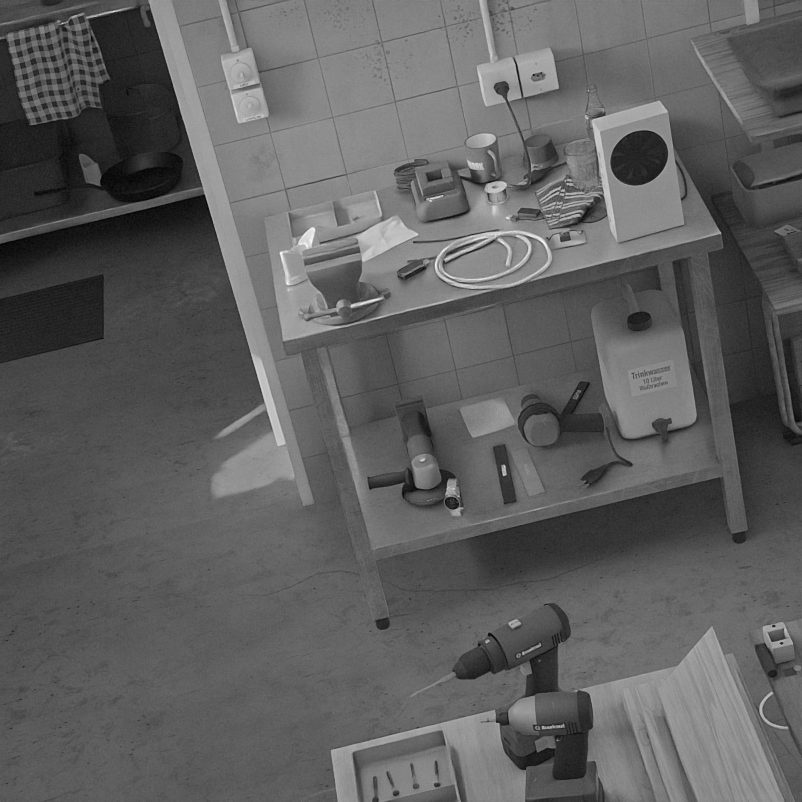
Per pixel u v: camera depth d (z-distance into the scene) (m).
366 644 4.996
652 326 4.935
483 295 4.546
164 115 7.014
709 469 4.899
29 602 5.423
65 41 6.429
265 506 5.563
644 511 5.206
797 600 4.814
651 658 4.749
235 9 4.786
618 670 4.738
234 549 5.429
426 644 4.951
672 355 4.929
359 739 4.723
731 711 3.273
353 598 5.154
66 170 7.064
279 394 5.338
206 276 6.705
